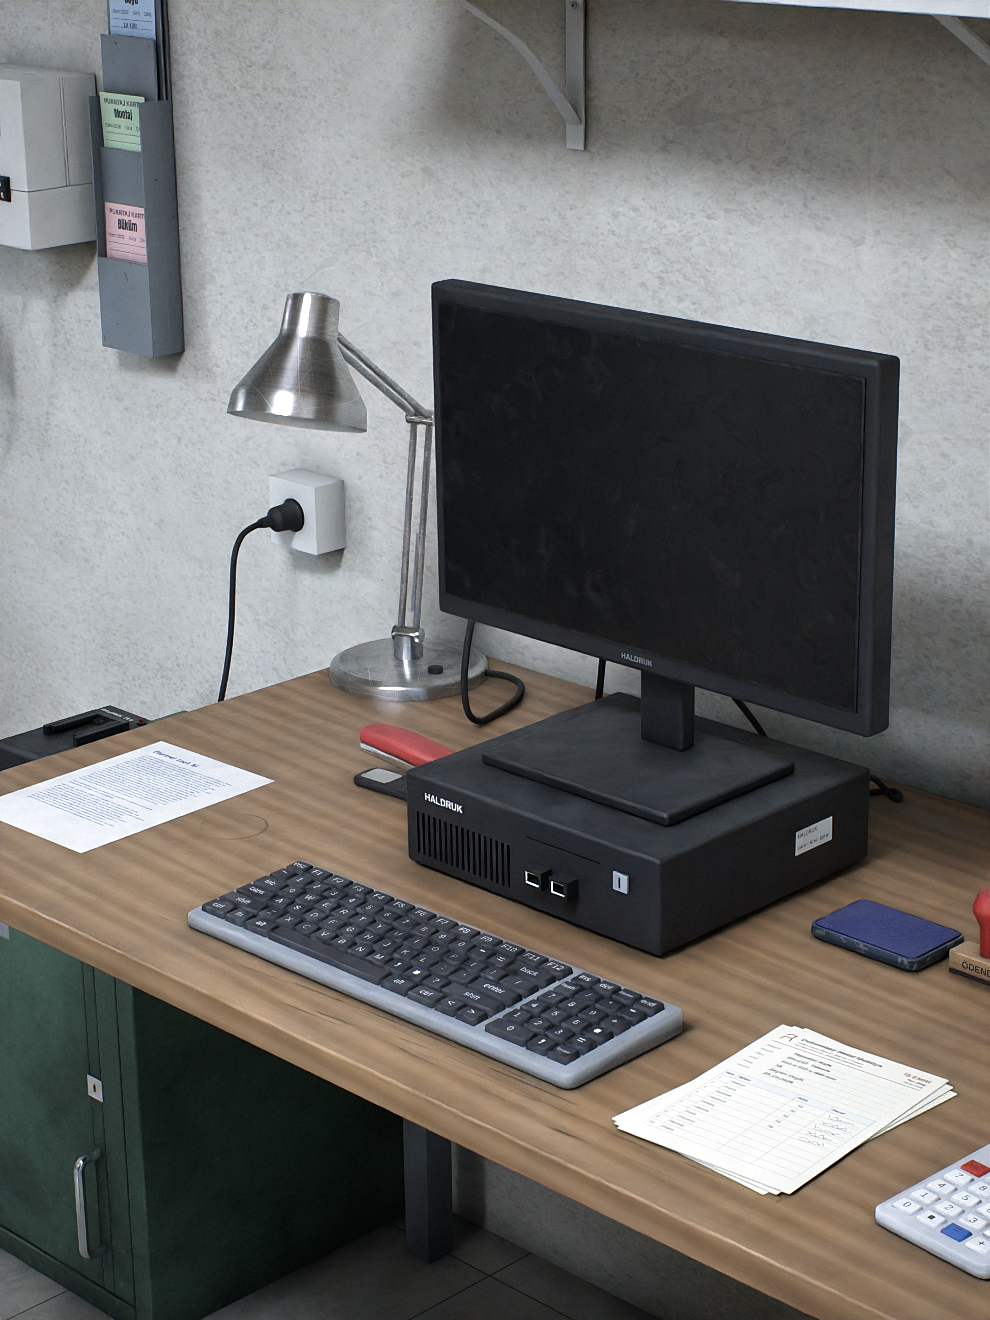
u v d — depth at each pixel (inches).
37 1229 122.14
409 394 115.99
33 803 99.39
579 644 92.69
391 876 92.52
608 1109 76.39
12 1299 120.70
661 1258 117.57
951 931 86.46
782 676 86.22
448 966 83.53
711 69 99.80
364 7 112.29
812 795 89.73
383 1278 121.99
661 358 86.60
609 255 105.69
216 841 95.71
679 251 103.04
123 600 134.91
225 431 125.76
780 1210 70.97
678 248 103.04
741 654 87.26
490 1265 122.93
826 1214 70.75
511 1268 122.66
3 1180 123.30
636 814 87.90
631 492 89.02
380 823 97.14
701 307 102.91
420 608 111.92
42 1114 119.40
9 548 141.21
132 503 132.41
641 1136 74.63
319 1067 80.61
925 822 96.60
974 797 99.06
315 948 85.13
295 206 118.42
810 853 90.35
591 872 86.88
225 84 119.85
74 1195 119.07
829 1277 67.82
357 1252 124.14
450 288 92.98
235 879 92.43
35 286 133.93
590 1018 79.98
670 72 101.25
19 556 140.71
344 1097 122.43
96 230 126.02
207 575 129.41
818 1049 79.52
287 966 85.33
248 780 101.37
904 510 98.23
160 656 133.78
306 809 98.52
